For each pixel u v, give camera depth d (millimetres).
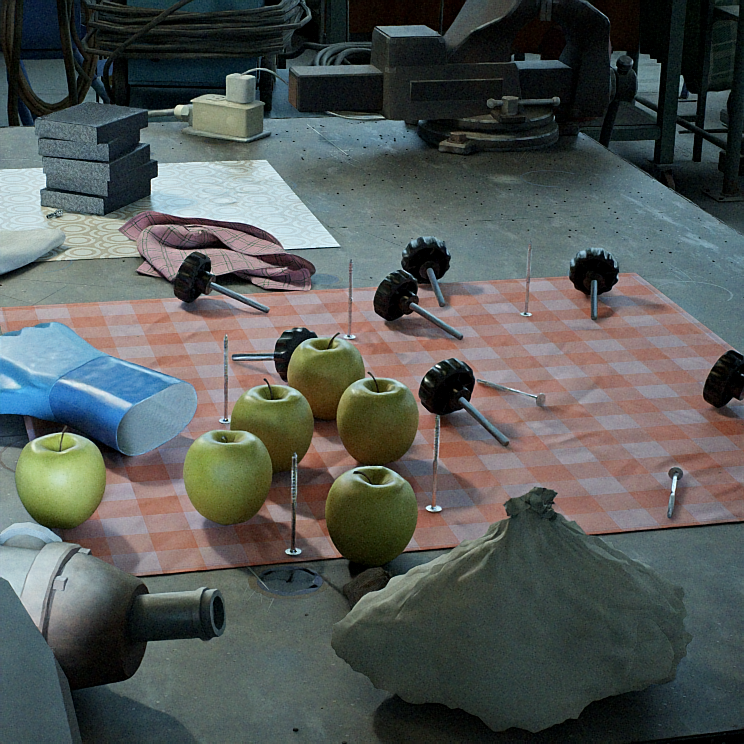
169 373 1986
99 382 1797
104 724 1328
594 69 3009
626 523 1664
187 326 2128
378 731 1329
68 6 4394
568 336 2131
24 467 1594
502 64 2962
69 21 4412
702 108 6863
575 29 2976
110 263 2348
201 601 1314
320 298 2236
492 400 1937
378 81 2939
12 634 476
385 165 2850
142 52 3648
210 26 3607
